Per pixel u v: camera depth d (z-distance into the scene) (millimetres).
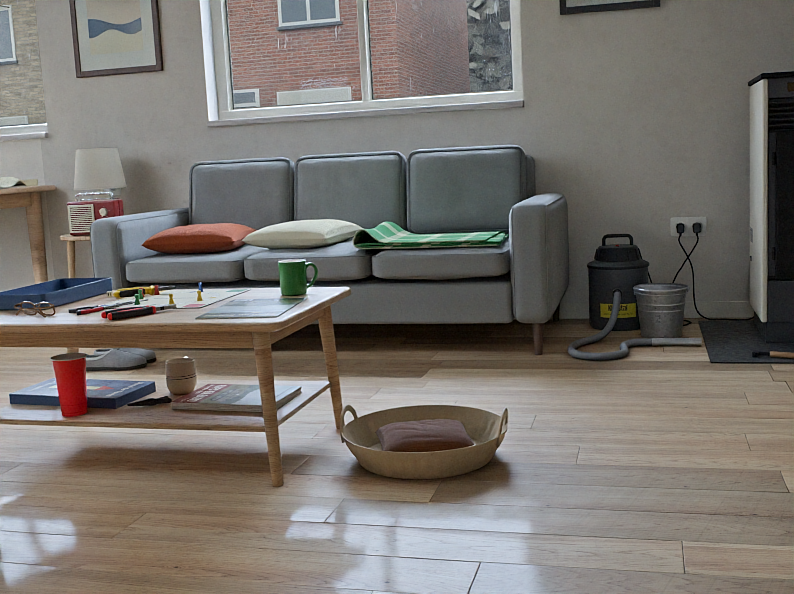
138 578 1823
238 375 3575
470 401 3023
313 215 4365
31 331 2381
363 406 3029
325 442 2659
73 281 2978
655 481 2211
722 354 3479
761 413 2716
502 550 1871
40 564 1911
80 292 2771
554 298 3635
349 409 2533
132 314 2384
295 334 4379
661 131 4197
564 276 4075
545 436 2608
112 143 4898
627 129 4233
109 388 2686
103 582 1812
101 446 2730
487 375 3368
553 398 3006
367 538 1965
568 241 4316
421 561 1840
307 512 2130
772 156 3506
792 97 3483
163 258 3980
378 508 2132
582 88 4256
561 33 4242
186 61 4724
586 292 4392
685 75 4136
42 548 1994
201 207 4511
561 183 4345
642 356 3545
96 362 3782
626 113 4224
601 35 4200
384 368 3568
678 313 3829
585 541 1893
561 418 2776
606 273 4039
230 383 2806
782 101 3528
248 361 3824
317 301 2507
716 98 4117
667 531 1919
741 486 2147
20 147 5043
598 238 4340
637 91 4197
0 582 1833
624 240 4312
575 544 1881
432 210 4214
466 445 2366
